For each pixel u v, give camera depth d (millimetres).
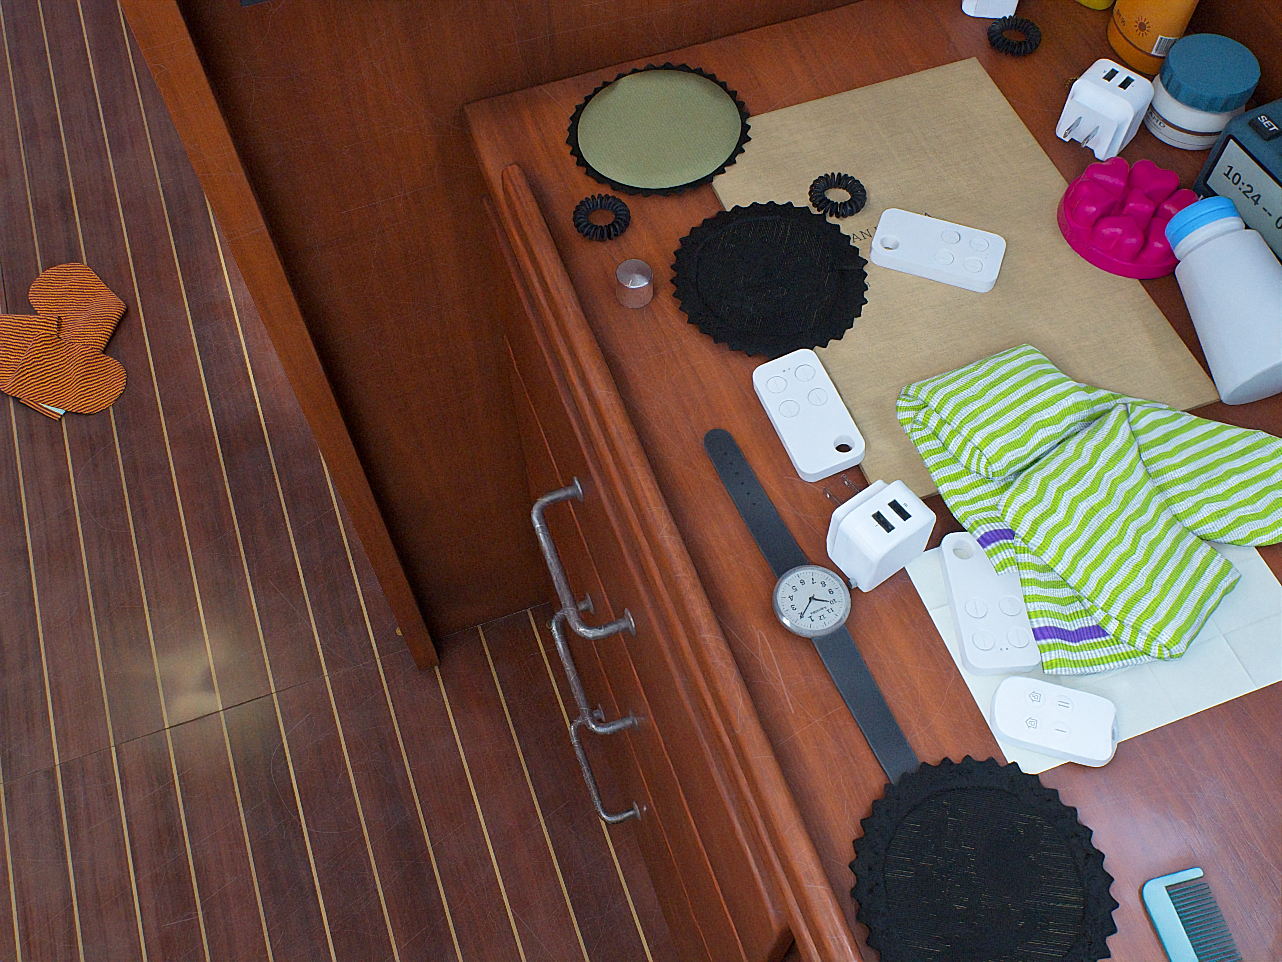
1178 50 768
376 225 883
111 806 1387
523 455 1210
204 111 713
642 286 712
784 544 642
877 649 617
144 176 1875
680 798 782
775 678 610
